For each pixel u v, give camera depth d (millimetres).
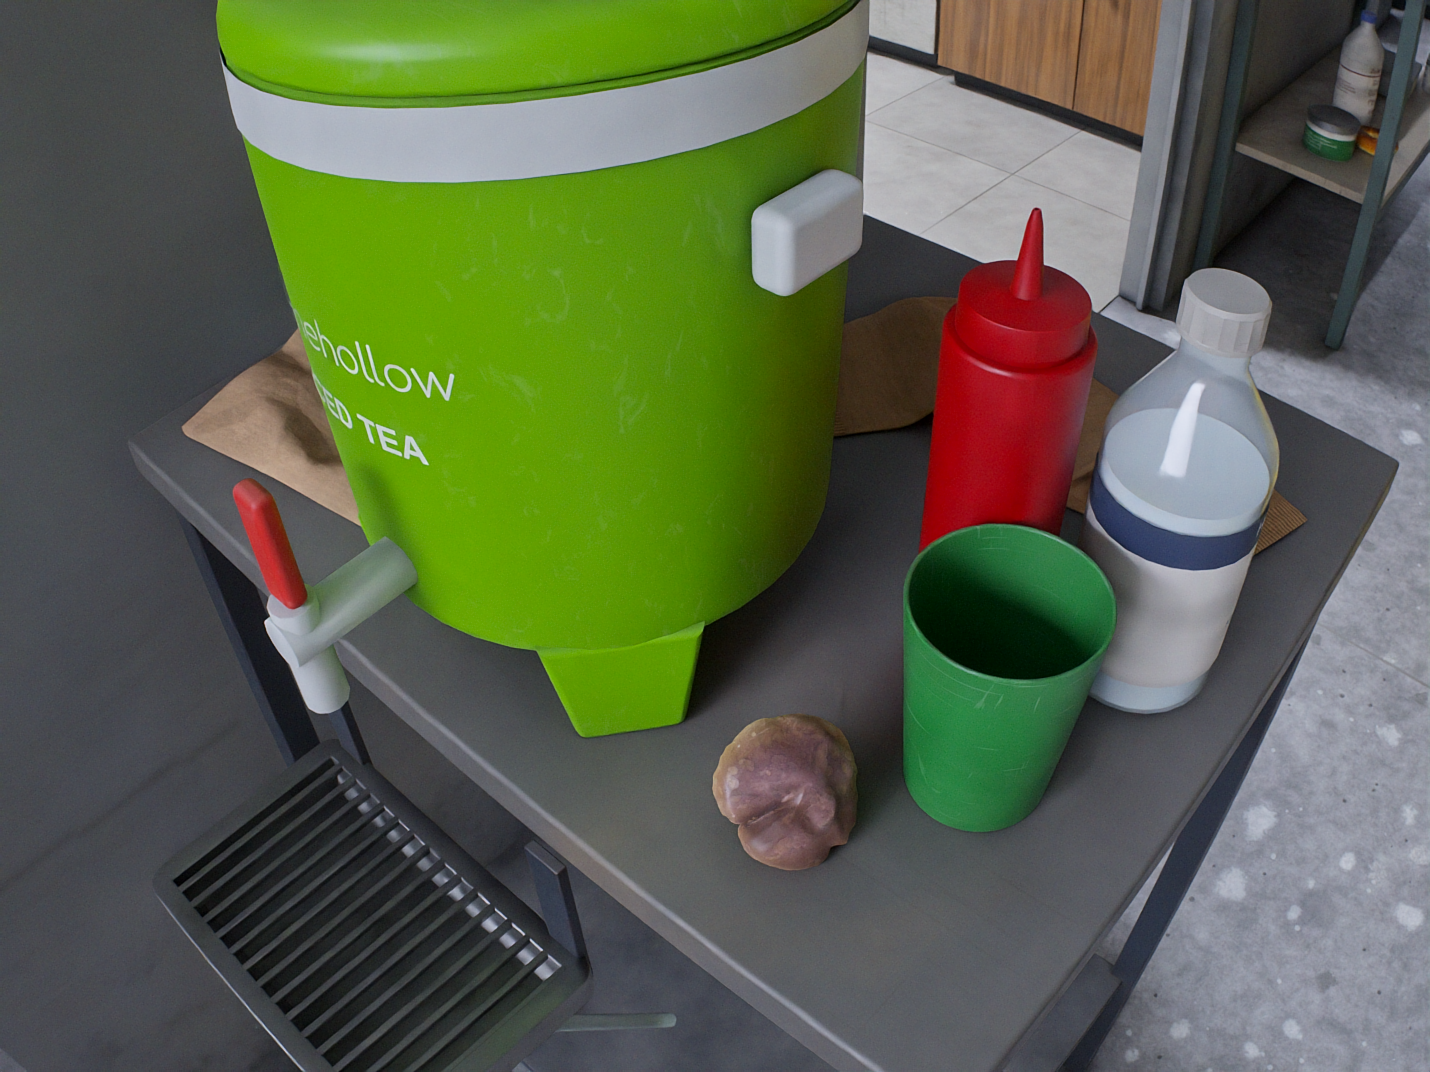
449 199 327
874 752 494
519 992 545
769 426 426
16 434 646
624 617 454
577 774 490
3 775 735
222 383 690
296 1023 529
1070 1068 1161
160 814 871
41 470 671
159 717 832
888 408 646
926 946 430
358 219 341
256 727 916
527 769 493
